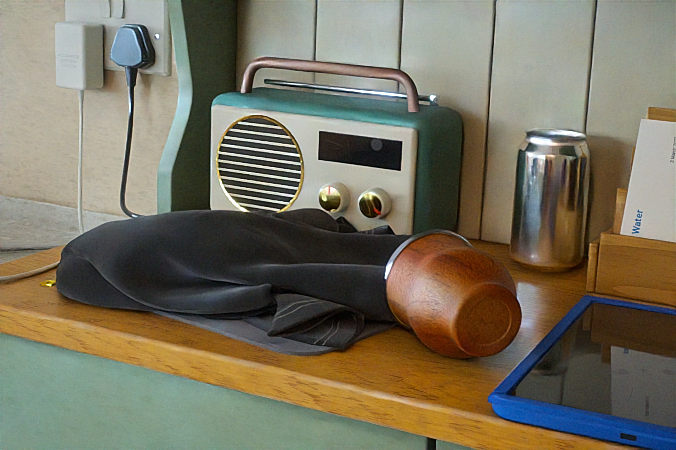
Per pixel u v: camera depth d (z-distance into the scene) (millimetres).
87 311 917
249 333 872
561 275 1066
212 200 1184
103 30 1353
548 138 1044
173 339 862
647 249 960
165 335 870
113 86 1374
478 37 1136
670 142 988
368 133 1088
